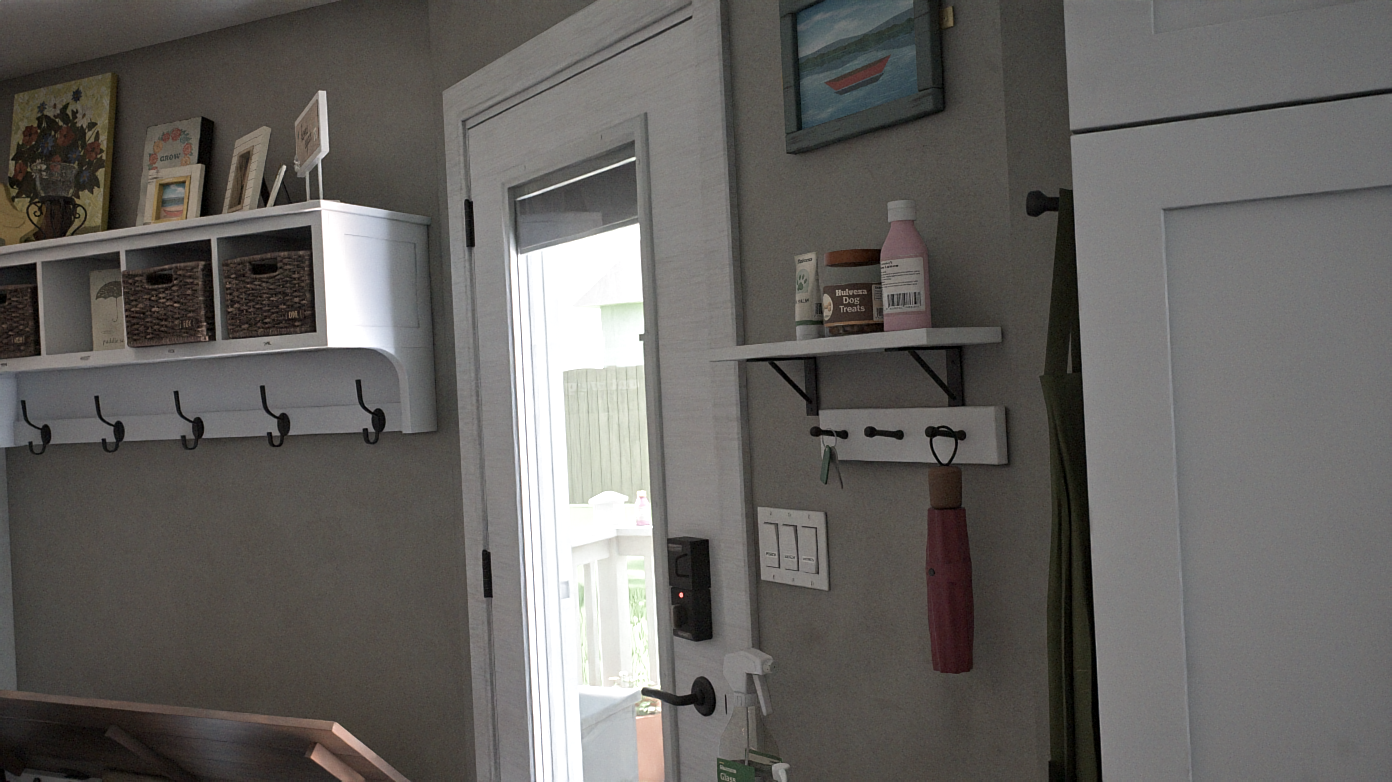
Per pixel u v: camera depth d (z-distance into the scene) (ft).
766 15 6.047
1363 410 2.580
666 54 6.805
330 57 10.020
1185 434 2.733
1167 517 2.729
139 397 11.019
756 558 6.304
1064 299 3.303
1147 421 2.742
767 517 6.182
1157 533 2.738
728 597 6.454
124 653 11.240
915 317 4.897
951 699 5.193
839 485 5.738
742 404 6.298
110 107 11.028
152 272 9.216
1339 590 2.607
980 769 5.072
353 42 9.912
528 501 8.542
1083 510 3.161
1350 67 2.553
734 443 6.323
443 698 9.663
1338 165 2.566
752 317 6.247
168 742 9.680
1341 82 2.561
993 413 4.832
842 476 5.718
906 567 5.387
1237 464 2.688
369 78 9.848
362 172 9.901
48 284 9.936
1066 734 3.004
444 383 9.591
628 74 7.148
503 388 8.736
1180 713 2.726
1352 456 2.590
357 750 8.602
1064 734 3.014
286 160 10.252
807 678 5.997
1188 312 2.725
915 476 5.317
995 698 4.987
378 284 9.109
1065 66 4.714
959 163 5.028
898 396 5.384
